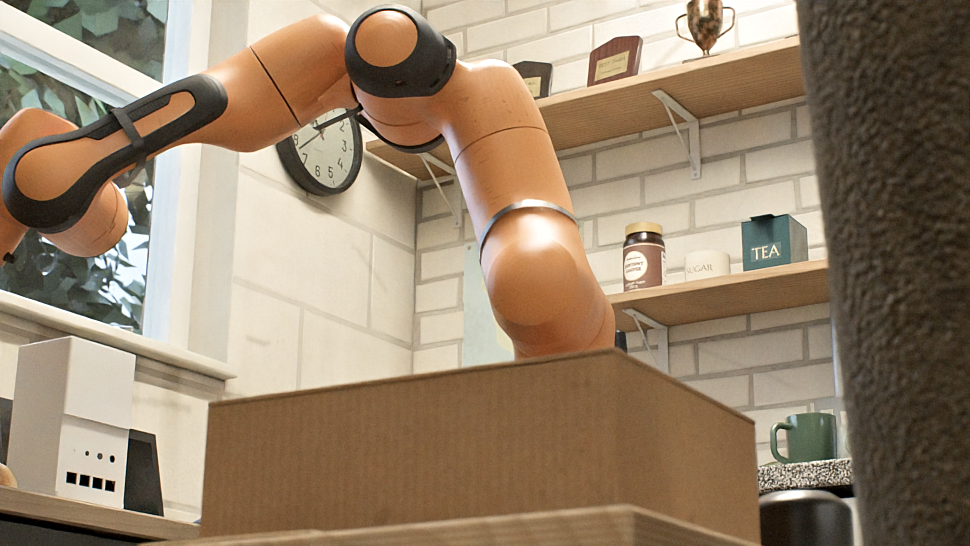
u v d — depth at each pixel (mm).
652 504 819
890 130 584
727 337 3065
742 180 3139
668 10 3341
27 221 1658
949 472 557
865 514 598
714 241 3134
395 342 3415
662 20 3342
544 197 1650
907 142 578
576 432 804
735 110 3181
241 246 3018
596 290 1606
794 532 964
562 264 1551
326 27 1761
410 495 845
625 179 3287
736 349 3044
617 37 3261
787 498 974
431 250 3514
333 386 891
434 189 3551
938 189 569
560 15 3490
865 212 590
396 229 3484
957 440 556
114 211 1746
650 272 3039
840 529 970
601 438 796
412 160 3452
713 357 3066
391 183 3495
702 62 2997
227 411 925
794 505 968
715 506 895
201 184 3090
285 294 3112
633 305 2996
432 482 840
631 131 3288
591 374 809
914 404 569
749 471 950
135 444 2525
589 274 1592
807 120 3093
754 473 957
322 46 1752
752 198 3115
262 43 1763
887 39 587
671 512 839
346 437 877
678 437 862
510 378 833
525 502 808
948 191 567
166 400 2778
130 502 2463
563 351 1621
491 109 1693
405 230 3514
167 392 2784
